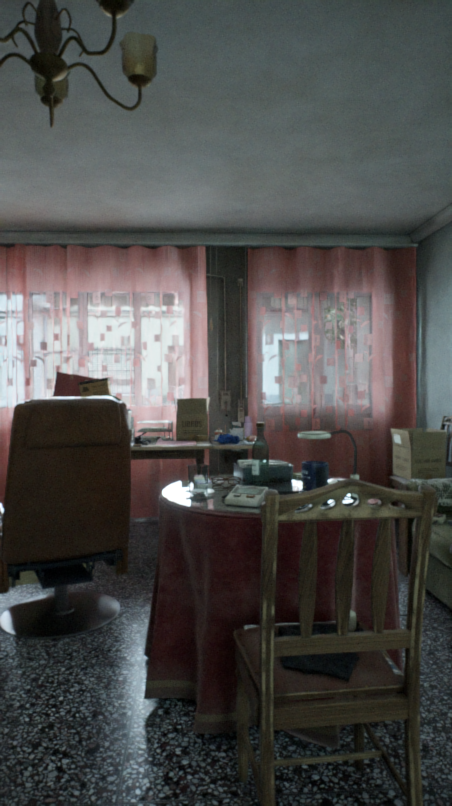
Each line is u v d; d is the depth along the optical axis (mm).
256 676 1362
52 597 3051
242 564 1793
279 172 3638
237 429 4673
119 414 2505
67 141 3163
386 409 5109
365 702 1275
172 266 4869
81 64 1507
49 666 2306
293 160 3450
